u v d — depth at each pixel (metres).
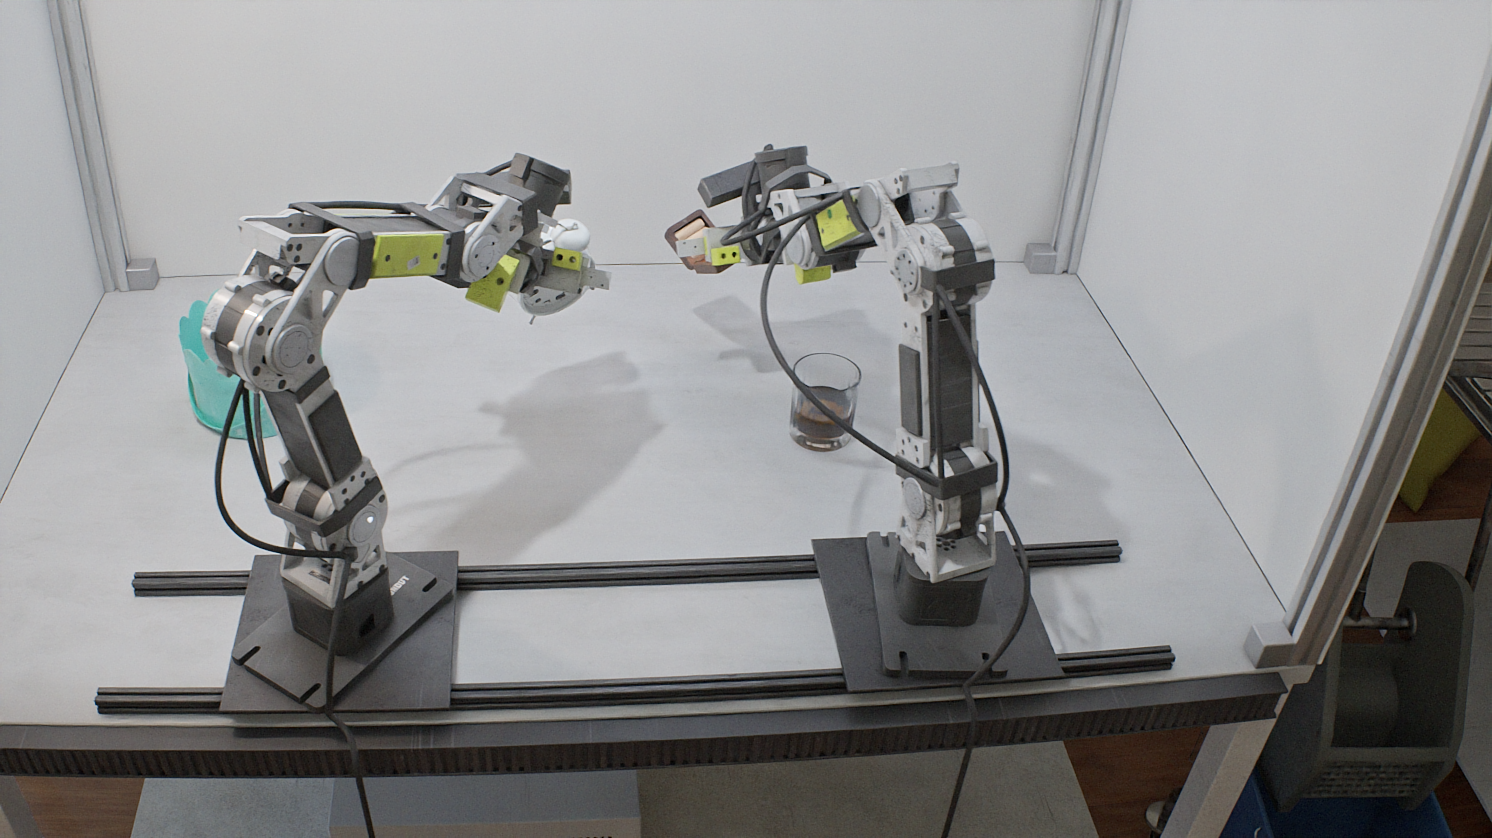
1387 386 1.158
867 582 1.400
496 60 1.776
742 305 1.905
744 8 1.769
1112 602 1.425
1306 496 1.375
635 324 1.851
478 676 1.301
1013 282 2.001
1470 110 1.059
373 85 1.777
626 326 1.845
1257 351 1.477
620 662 1.327
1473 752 2.071
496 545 1.462
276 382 1.063
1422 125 1.133
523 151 1.862
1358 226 1.255
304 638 1.279
